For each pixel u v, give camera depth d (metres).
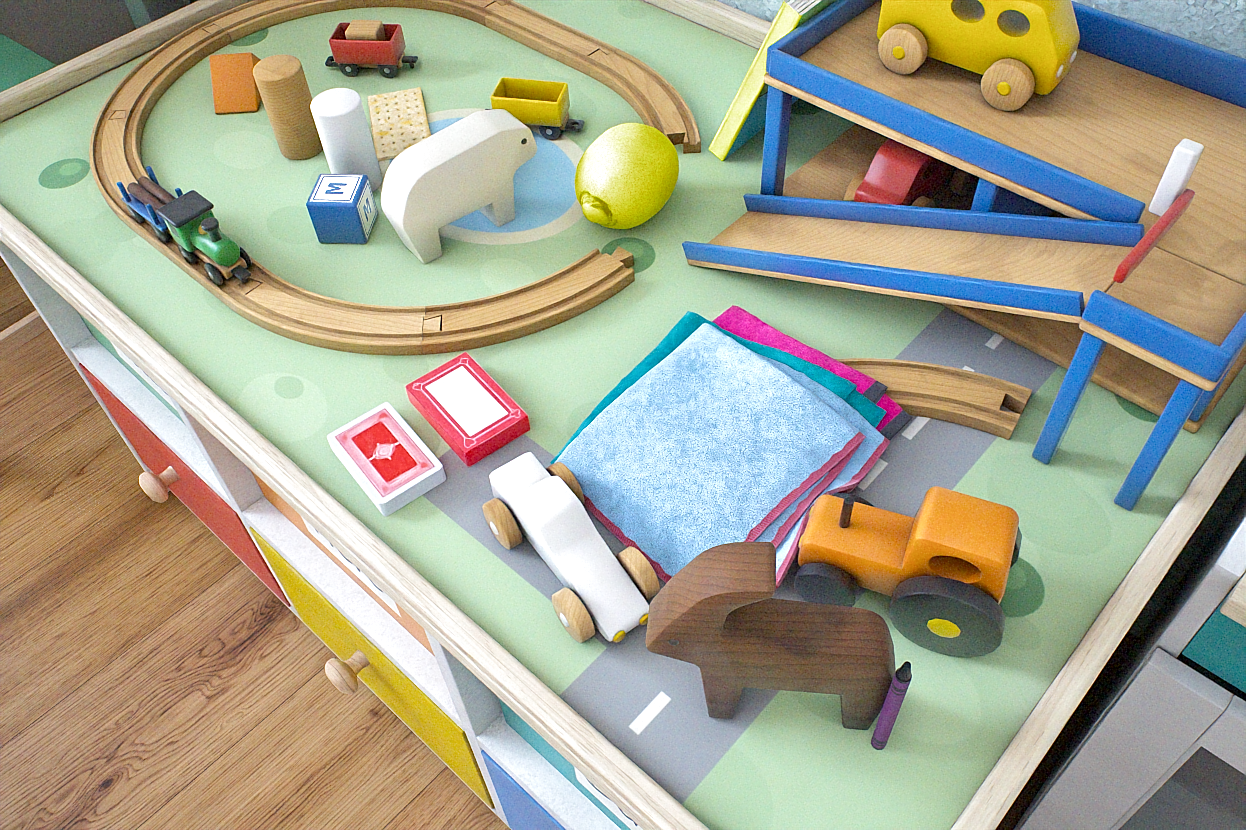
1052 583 0.601
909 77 0.726
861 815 0.521
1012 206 0.709
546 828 0.828
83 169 0.904
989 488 0.646
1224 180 0.639
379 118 0.929
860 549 0.567
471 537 0.639
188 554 1.262
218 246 0.761
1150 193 0.634
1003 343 0.725
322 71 0.991
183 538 1.277
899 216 0.716
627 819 0.725
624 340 0.742
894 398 0.685
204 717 1.124
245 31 1.035
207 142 0.923
